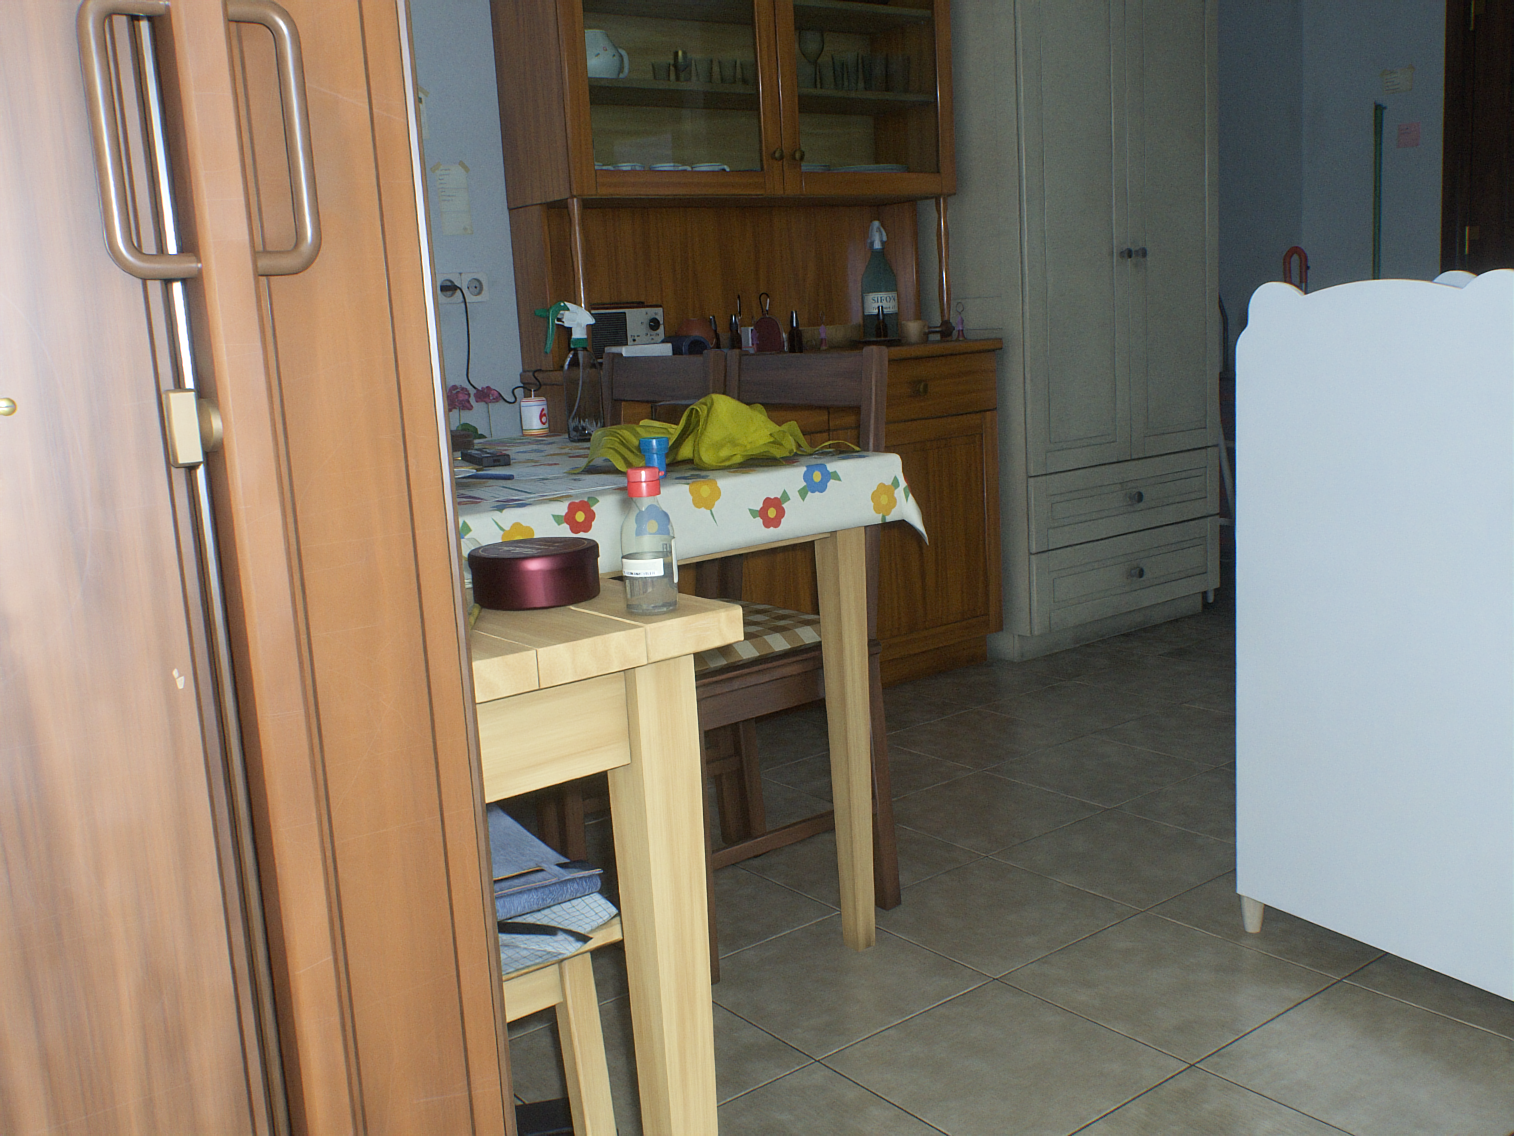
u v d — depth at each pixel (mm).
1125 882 2420
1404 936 1938
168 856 674
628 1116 1804
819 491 2014
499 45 3242
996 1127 1731
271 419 659
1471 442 1757
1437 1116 1699
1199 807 2744
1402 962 2082
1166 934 2217
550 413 3313
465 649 771
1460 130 4722
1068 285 3767
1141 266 3931
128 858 663
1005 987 2079
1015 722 3358
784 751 3244
